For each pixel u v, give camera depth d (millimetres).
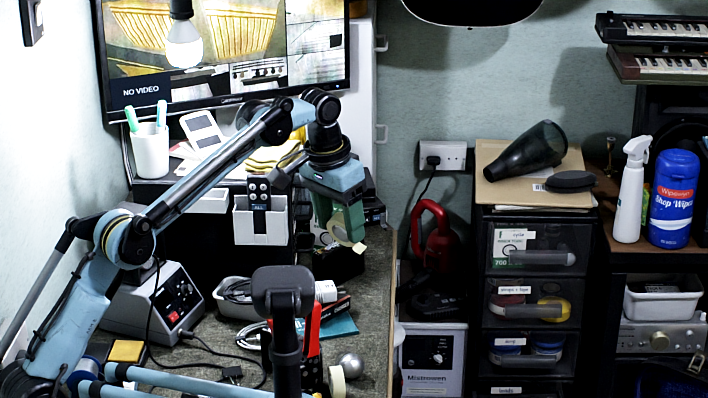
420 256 2780
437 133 2716
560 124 2689
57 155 1896
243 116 1468
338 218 1640
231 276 1985
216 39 2162
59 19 1883
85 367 1704
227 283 1980
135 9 2076
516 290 2461
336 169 1560
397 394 2243
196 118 2024
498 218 2380
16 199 1689
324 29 2233
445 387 2656
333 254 2001
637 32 2295
